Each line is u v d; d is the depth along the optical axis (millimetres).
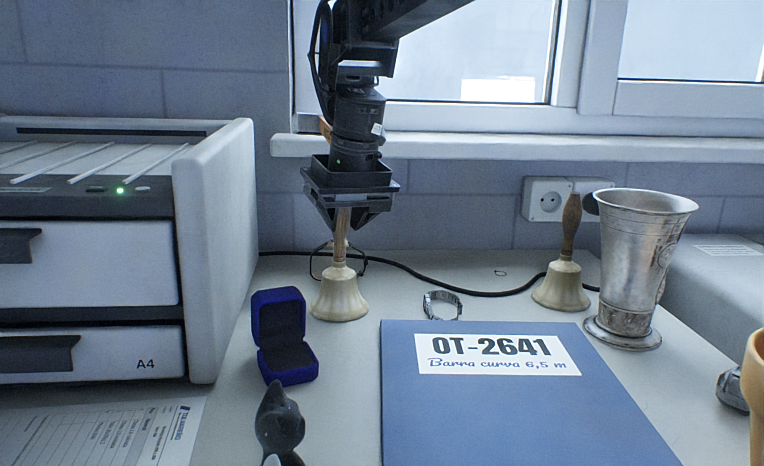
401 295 783
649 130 1022
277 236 956
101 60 846
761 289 715
